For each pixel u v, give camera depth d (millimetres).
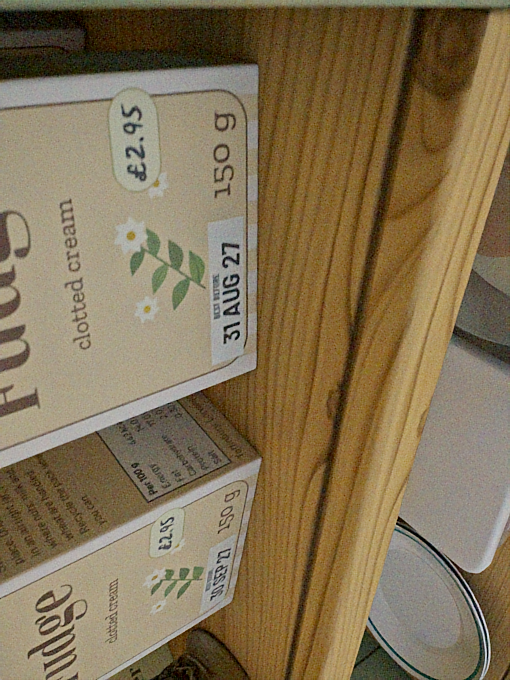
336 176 175
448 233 159
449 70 140
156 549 238
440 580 690
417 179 155
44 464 231
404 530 687
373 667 816
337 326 193
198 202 190
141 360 199
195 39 206
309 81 173
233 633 320
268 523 261
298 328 208
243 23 186
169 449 245
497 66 138
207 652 336
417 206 157
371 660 823
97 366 190
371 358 185
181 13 208
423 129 149
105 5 82
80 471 231
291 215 194
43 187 161
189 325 206
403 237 163
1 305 165
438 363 190
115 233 177
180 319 203
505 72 141
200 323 208
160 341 201
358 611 250
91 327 184
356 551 221
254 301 219
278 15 175
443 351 188
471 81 137
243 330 221
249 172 198
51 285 172
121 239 179
